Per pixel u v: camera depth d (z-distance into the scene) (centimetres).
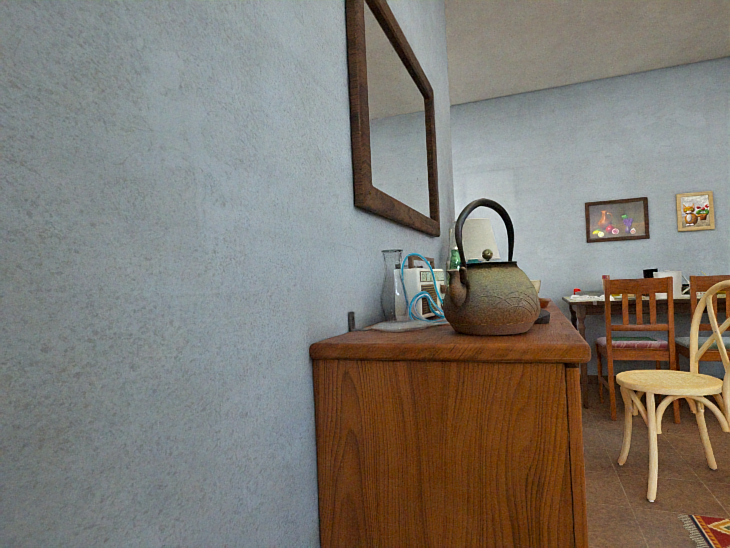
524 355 66.5
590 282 389.7
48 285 36.9
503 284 75.6
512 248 86.2
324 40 91.8
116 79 44.1
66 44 39.4
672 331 282.2
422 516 72.8
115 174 43.5
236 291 60.4
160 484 46.8
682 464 221.7
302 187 79.7
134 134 45.8
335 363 78.0
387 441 74.8
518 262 409.9
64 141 38.8
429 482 72.4
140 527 44.2
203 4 56.9
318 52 88.8
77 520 38.3
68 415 38.0
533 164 405.4
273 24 73.0
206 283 54.9
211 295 55.6
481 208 421.1
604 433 269.1
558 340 68.4
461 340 73.4
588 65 360.4
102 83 42.6
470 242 185.6
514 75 372.3
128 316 44.1
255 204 65.6
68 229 38.8
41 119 37.1
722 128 357.3
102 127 42.4
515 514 67.9
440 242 200.7
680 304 300.9
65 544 37.2
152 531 45.5
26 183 35.7
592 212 388.3
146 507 45.0
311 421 78.5
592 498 192.4
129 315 44.2
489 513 69.2
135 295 45.0
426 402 72.5
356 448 76.7
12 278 34.4
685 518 173.4
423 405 72.7
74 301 39.0
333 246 91.0
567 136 395.8
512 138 411.6
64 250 38.4
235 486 58.2
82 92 40.6
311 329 80.2
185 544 49.6
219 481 55.4
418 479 73.0
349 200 100.4
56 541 36.5
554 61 351.0
